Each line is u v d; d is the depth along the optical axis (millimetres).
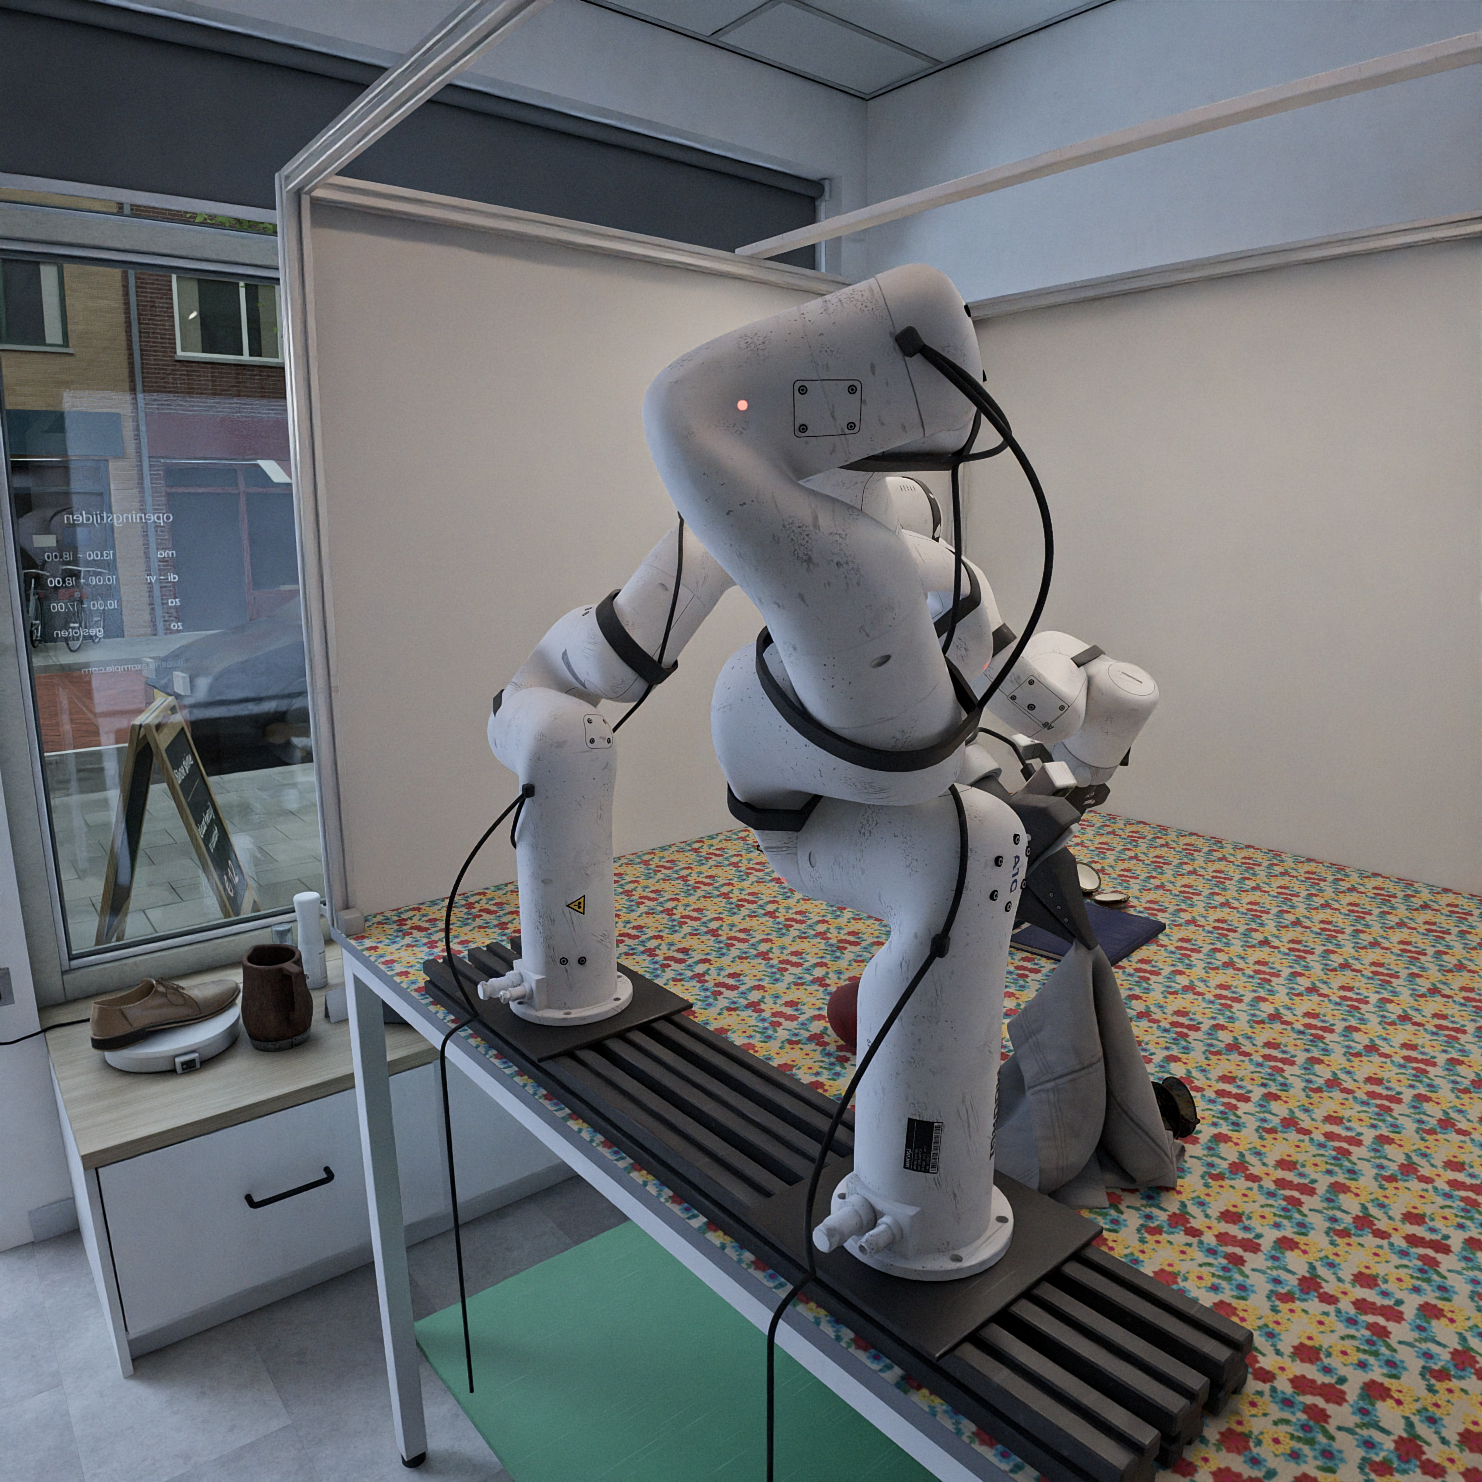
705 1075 927
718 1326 1548
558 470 1522
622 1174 855
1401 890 1492
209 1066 1883
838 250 3052
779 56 2722
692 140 2720
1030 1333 625
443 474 1411
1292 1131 891
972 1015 639
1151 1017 1114
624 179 2649
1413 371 1444
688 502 511
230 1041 1954
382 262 1315
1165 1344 614
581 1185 2269
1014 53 2624
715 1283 786
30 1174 2019
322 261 1267
